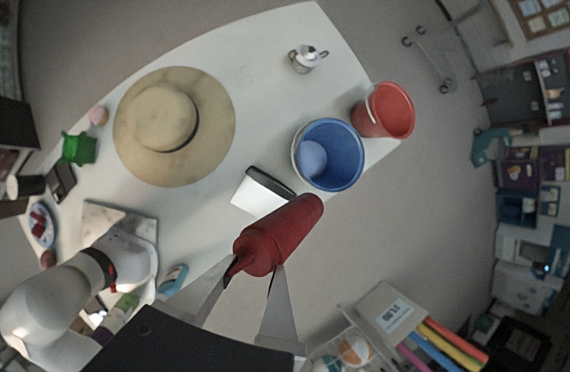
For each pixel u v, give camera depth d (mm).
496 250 2577
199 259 516
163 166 459
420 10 1600
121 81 952
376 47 1436
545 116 1166
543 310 1383
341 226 1472
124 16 854
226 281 143
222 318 1290
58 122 815
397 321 1177
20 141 558
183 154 468
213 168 503
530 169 1523
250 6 1123
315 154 574
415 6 1573
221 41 471
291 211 225
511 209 2379
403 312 1214
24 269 718
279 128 543
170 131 372
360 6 1362
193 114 415
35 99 686
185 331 66
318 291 1479
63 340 142
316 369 1060
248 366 57
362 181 1487
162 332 61
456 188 1902
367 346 1076
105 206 419
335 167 540
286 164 558
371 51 1424
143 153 438
